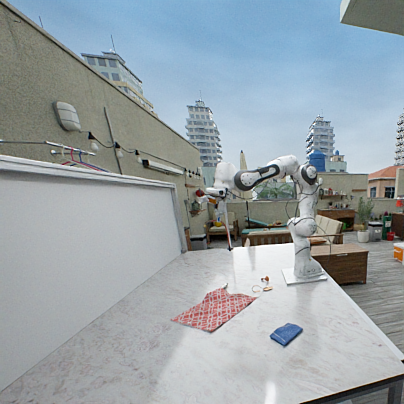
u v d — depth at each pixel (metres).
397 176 7.567
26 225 0.690
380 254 4.342
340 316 0.927
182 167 4.289
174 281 1.346
